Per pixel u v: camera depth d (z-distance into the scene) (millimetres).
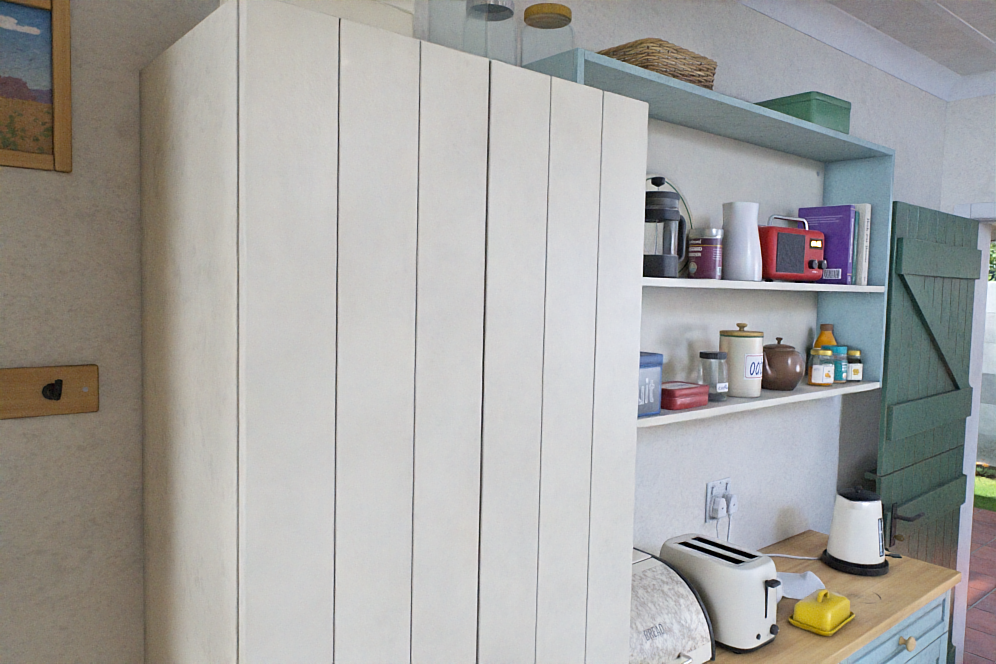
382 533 918
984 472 7005
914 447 2644
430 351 947
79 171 1049
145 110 1064
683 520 2048
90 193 1059
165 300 1008
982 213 2954
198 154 887
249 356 795
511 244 1024
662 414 1610
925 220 2569
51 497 1053
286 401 825
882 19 2358
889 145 2734
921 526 2683
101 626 1106
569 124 1081
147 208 1068
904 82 2782
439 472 969
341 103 845
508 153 1010
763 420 2286
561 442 1113
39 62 1003
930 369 2699
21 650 1041
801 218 2094
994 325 7372
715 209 2033
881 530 2133
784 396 1930
